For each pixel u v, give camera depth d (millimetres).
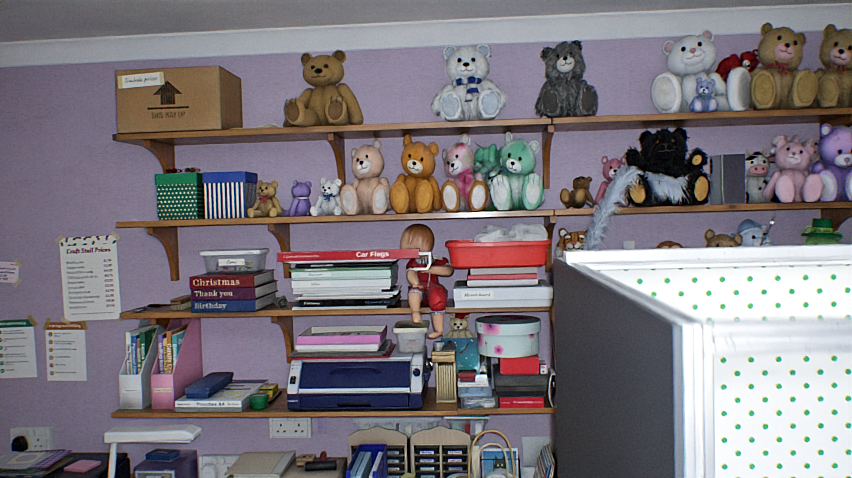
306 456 2321
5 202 2462
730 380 1130
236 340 2422
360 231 2382
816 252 994
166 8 2093
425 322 2313
